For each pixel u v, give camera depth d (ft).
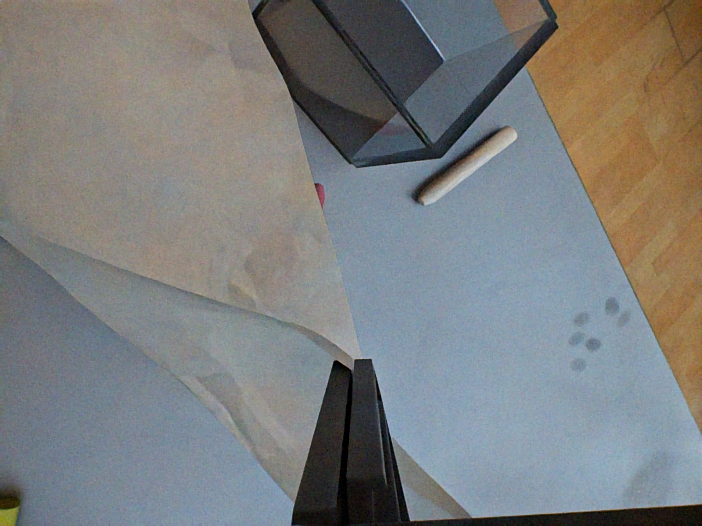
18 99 0.630
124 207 0.695
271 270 0.750
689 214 5.728
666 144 5.443
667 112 5.395
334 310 0.792
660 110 5.348
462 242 0.932
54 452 0.697
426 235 0.899
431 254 0.908
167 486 0.765
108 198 0.685
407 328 0.905
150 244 0.713
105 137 0.675
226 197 0.737
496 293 0.977
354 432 0.254
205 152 0.728
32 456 0.686
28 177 0.635
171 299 0.474
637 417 1.190
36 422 0.684
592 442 1.136
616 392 1.150
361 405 0.301
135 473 0.744
